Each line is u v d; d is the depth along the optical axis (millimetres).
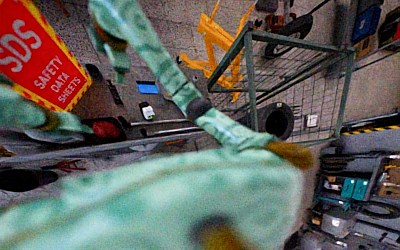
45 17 878
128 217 62
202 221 80
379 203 2426
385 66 2936
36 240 68
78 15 933
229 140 261
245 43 506
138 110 560
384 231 2731
